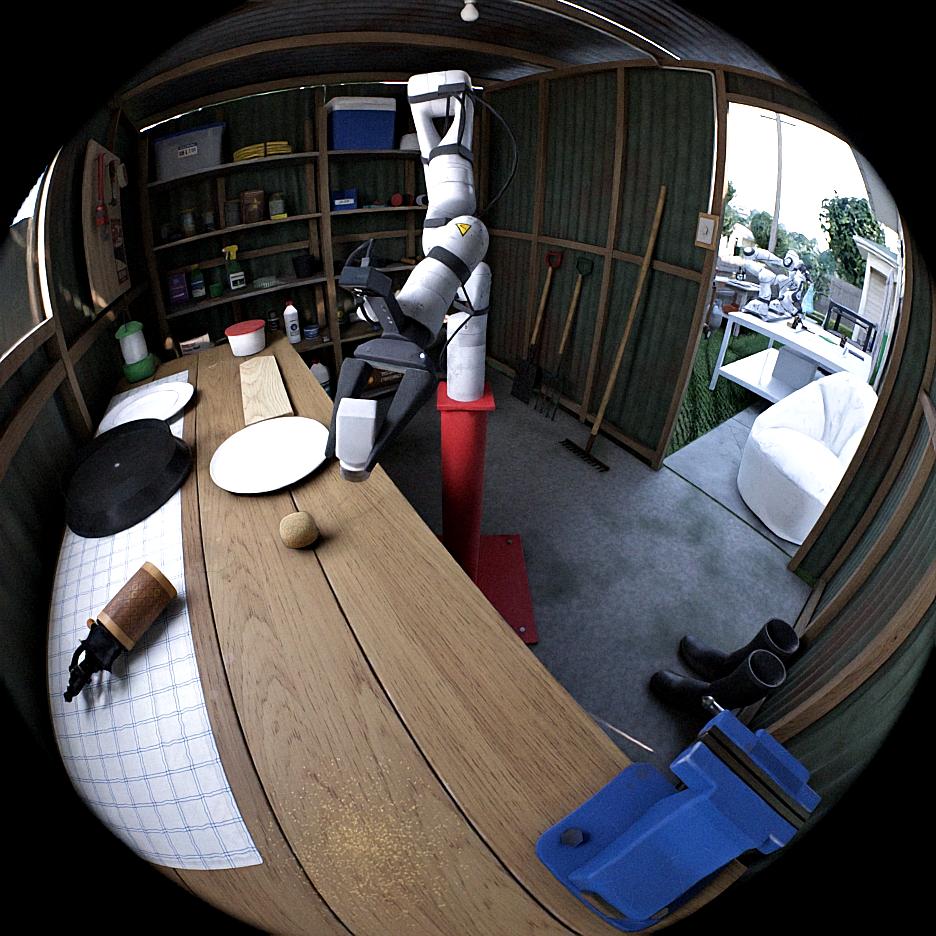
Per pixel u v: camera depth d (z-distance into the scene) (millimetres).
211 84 1086
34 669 263
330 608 418
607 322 2113
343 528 521
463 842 227
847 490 1182
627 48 1108
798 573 1452
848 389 1502
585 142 1698
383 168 2094
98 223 708
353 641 387
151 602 351
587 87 1481
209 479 594
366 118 1583
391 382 2599
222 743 275
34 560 391
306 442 670
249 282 2078
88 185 594
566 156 1849
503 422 2472
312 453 644
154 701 290
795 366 2669
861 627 552
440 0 762
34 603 349
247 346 1040
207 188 1607
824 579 1294
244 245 1938
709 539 1663
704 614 1335
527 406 2650
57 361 564
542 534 1714
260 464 615
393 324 469
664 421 2014
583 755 289
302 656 366
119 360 1143
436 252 500
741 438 2431
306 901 159
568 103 1638
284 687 335
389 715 323
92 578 399
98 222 706
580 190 1895
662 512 1822
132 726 258
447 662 372
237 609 404
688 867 137
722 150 1100
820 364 3667
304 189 1936
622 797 241
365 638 391
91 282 759
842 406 1544
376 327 2326
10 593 279
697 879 124
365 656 392
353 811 244
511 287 2709
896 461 901
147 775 219
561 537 1699
